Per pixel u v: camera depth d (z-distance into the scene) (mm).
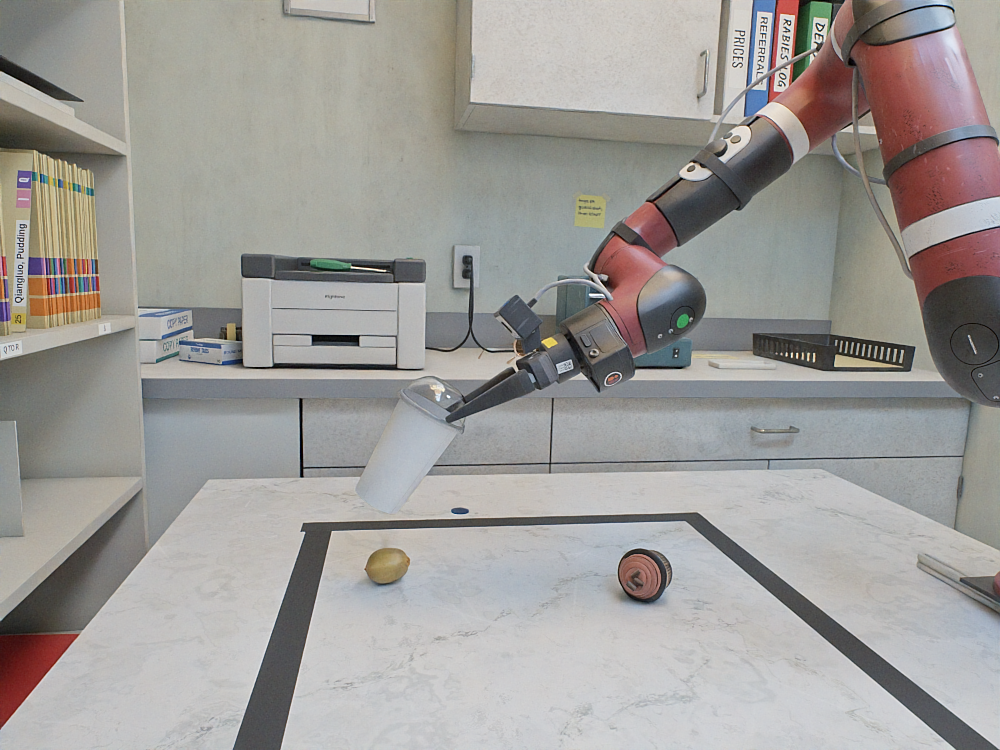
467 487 1305
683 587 912
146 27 1752
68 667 691
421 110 1896
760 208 2107
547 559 988
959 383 735
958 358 722
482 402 805
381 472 828
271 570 924
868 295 2025
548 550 1020
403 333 1493
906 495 1679
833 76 885
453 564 961
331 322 1473
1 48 1157
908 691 694
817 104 917
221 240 1859
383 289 1477
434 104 1899
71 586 1309
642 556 862
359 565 948
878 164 1987
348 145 1877
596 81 1638
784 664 736
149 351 1492
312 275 1449
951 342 724
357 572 926
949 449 1680
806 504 1267
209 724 612
